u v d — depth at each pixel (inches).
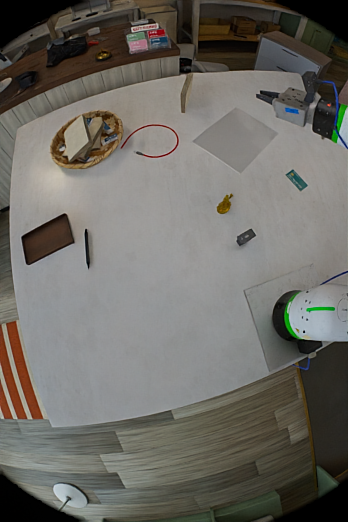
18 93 31.91
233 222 29.41
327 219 29.66
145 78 39.60
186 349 25.81
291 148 32.64
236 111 34.46
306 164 31.93
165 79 36.86
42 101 35.60
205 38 75.73
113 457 47.65
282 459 46.62
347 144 15.40
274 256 28.35
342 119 14.15
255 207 29.94
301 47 60.09
